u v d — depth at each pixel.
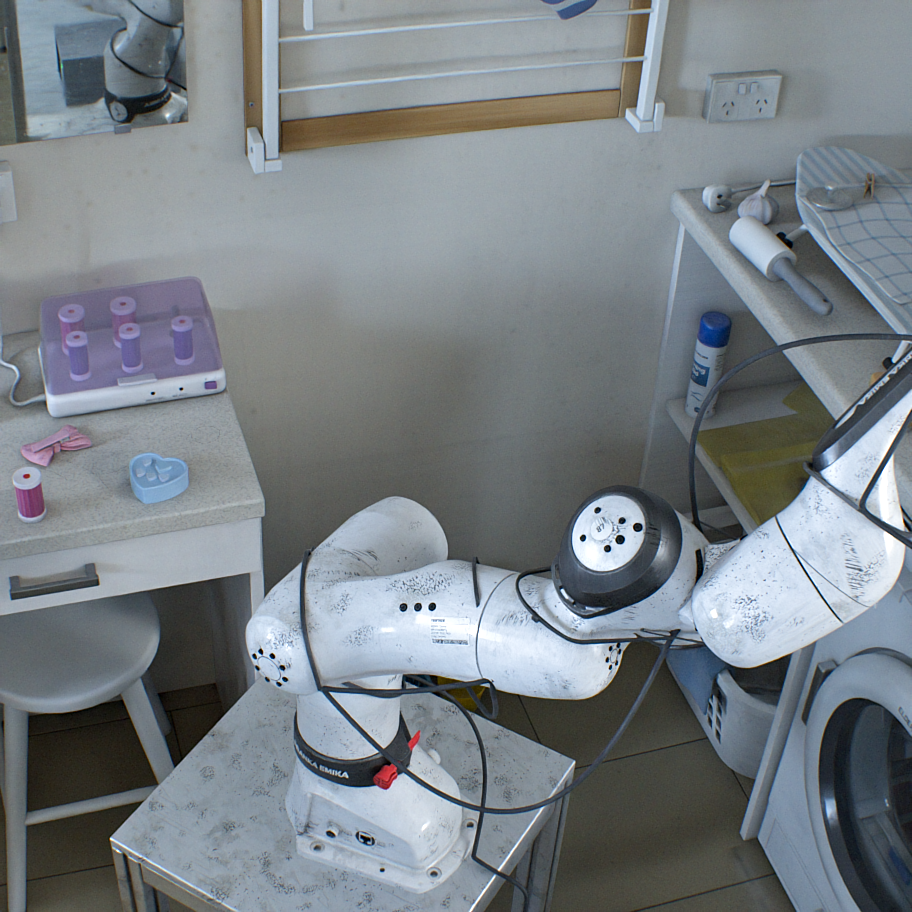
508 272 2.390
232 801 1.769
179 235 2.173
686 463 2.747
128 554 1.943
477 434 2.582
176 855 1.707
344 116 2.121
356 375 2.428
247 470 1.981
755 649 1.302
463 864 1.719
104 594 1.973
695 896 2.463
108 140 2.045
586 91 2.217
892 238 2.150
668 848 2.535
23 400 2.070
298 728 1.677
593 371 2.571
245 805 1.766
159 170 2.098
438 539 1.594
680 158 2.348
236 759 1.817
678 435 2.697
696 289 2.498
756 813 2.507
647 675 2.832
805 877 2.378
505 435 2.602
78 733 2.660
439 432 2.554
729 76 2.261
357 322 2.364
